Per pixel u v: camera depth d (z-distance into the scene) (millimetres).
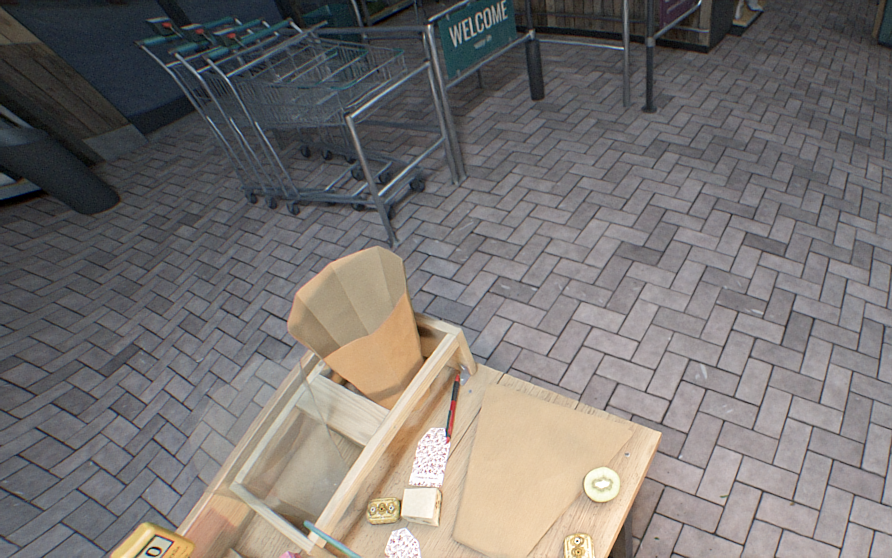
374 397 816
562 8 3884
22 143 2569
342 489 700
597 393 1987
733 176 2787
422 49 4201
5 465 1773
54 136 3131
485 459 850
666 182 2745
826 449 1844
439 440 882
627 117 3175
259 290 2359
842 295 2276
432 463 857
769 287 2298
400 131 3207
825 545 1643
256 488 780
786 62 3830
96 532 1599
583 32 4079
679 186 2726
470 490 818
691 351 2097
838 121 3238
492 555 766
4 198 3004
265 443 739
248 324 2224
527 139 3044
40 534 1600
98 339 2197
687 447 1857
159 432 1866
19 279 2486
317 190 2597
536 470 839
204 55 1911
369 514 782
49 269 2546
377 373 767
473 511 798
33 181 2694
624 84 3125
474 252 2450
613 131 3069
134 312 2312
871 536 1652
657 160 2877
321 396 791
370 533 783
